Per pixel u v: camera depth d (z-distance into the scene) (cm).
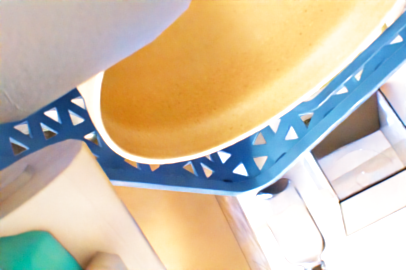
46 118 33.3
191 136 33.0
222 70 35.6
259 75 35.5
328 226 81.7
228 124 34.2
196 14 36.2
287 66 35.4
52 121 33.4
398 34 35.8
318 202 76.0
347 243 88.5
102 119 27.6
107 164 34.1
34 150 31.5
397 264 103.7
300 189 71.1
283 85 35.3
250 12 36.3
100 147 34.5
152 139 31.3
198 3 36.3
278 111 34.9
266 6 36.2
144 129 31.2
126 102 31.8
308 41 35.4
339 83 37.7
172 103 33.7
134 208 47.1
